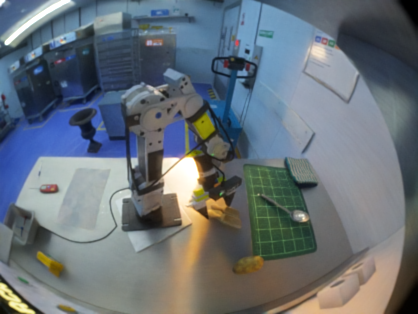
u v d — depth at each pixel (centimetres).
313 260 39.9
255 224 51.8
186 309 29.8
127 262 38.0
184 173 66.8
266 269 39.6
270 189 63.8
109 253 38.7
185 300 31.9
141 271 36.8
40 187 47.2
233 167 71.9
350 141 55.4
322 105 74.2
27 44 180.2
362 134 47.1
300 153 98.8
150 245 42.4
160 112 25.0
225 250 44.8
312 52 71.7
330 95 66.2
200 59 371.7
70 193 51.0
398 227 19.2
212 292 34.4
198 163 49.9
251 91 164.3
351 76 47.3
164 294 32.6
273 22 105.6
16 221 31.2
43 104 228.2
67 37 171.6
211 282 36.8
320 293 17.2
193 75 403.3
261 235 48.6
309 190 64.8
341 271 26.9
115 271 34.8
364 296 7.2
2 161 134.5
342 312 8.0
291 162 74.5
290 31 87.2
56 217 41.7
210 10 275.3
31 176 50.9
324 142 75.3
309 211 56.1
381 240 26.9
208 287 35.5
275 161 77.6
